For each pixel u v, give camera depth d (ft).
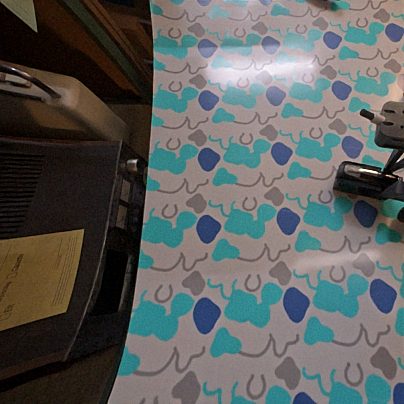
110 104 2.623
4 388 1.910
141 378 1.278
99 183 1.924
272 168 1.645
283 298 1.386
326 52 1.965
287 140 1.714
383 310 1.369
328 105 1.808
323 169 1.644
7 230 1.814
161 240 1.488
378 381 1.269
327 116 1.778
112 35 2.216
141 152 2.455
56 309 1.651
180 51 1.954
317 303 1.378
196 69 1.904
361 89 1.853
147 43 2.832
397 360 1.297
